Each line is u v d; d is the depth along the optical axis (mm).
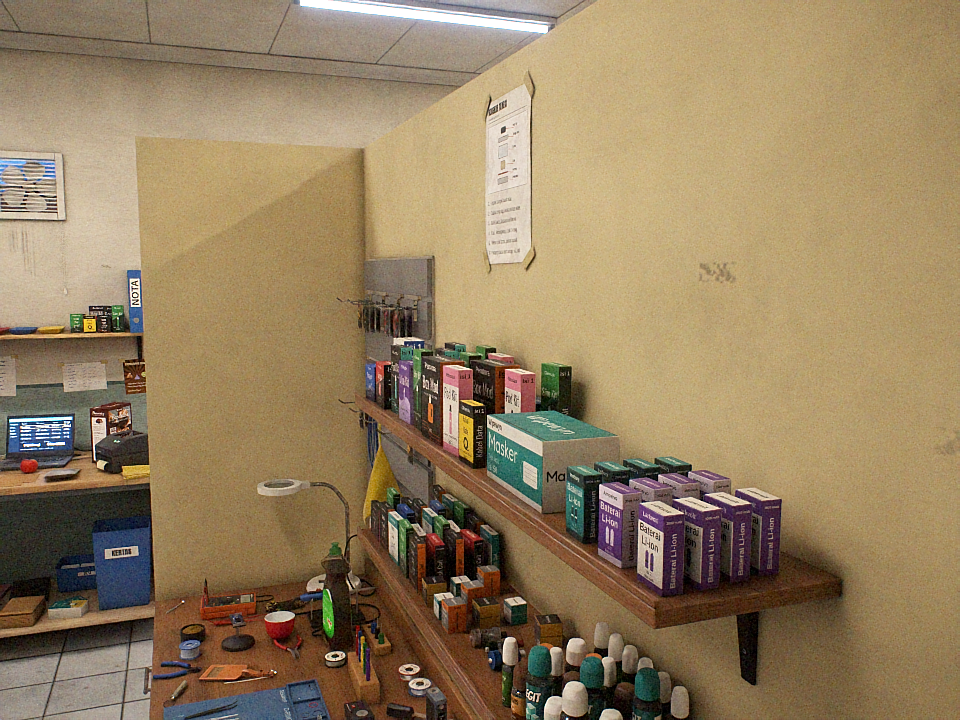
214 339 2423
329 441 2577
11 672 3713
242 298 2439
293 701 1841
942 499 646
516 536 1476
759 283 839
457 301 1735
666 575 703
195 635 2138
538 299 1349
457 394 1214
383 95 4792
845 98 724
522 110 1379
